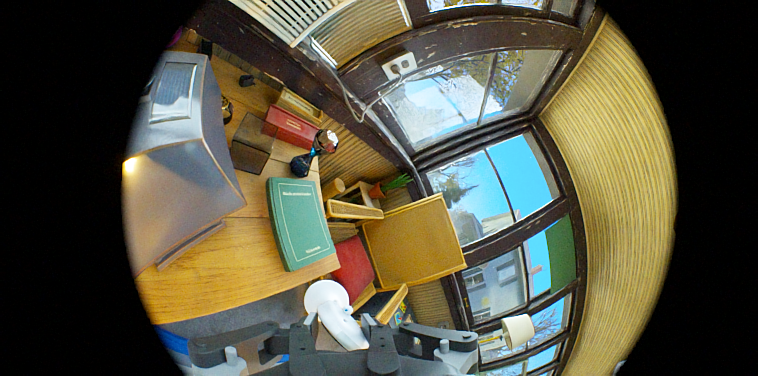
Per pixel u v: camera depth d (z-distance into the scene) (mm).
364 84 379
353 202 1344
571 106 364
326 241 270
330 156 729
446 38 235
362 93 417
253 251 127
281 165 238
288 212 204
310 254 215
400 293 687
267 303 370
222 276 61
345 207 588
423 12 155
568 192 667
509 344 465
